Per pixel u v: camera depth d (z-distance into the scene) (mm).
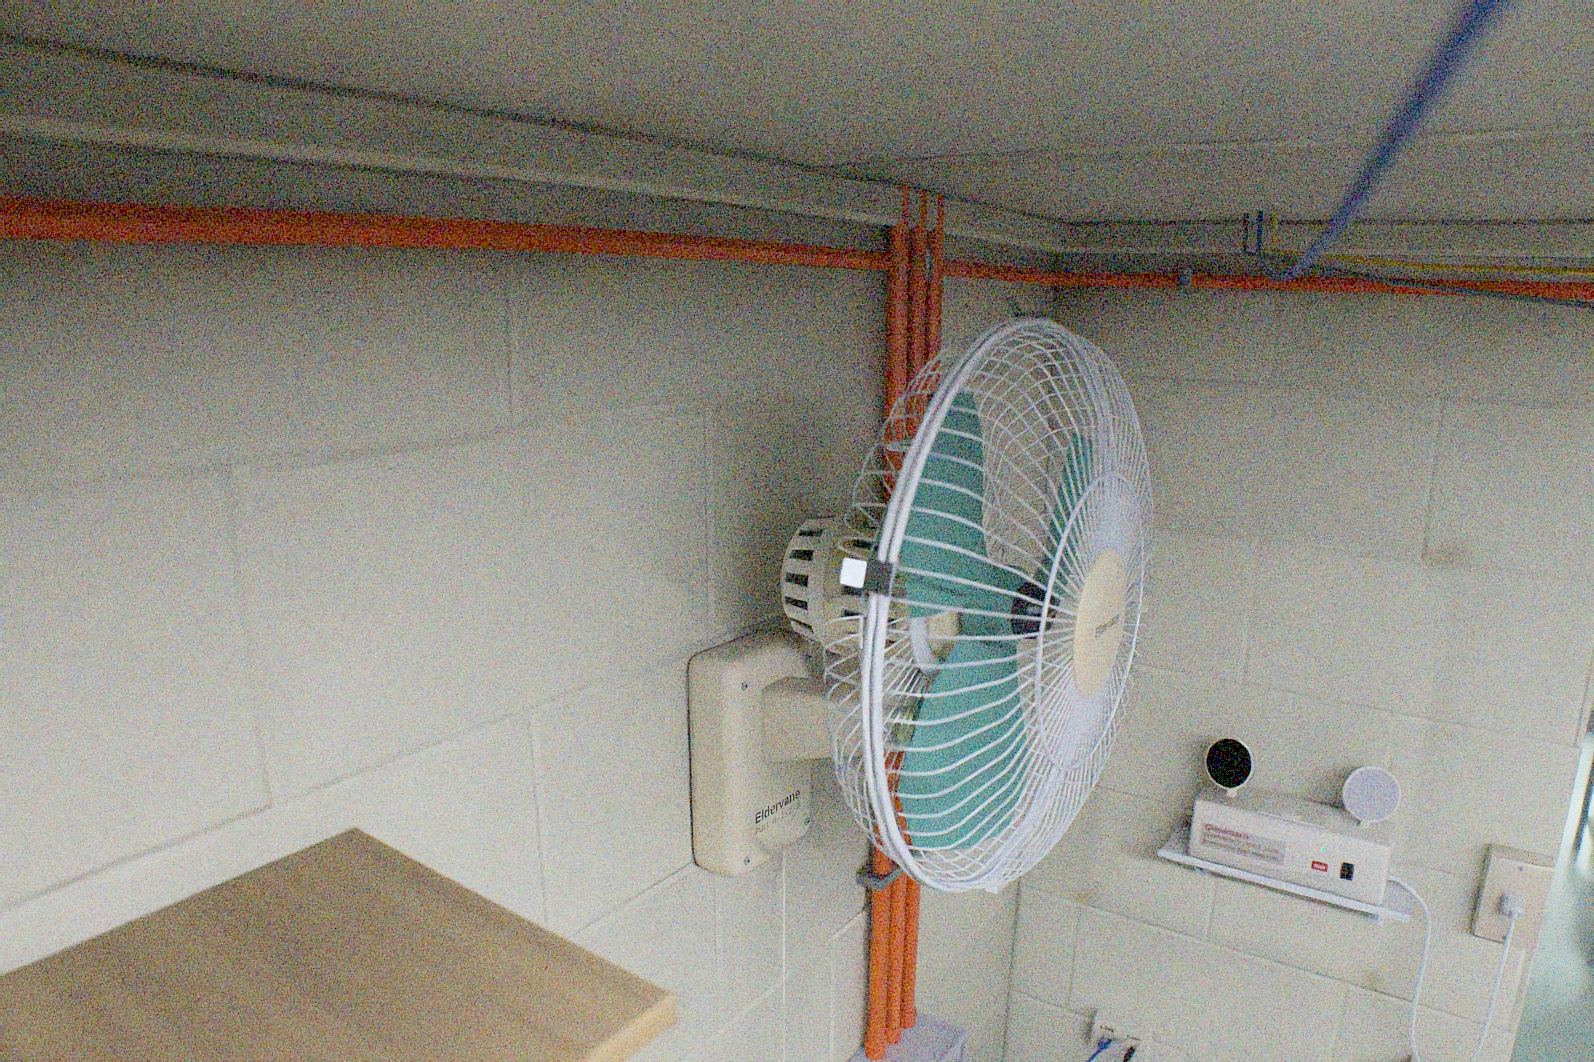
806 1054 1140
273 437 551
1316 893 1242
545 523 725
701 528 866
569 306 713
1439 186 838
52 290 448
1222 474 1326
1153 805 1468
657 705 851
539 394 704
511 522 700
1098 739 758
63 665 475
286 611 572
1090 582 674
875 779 606
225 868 558
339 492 589
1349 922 1328
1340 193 922
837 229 965
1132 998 1542
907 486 582
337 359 576
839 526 783
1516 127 578
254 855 572
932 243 1061
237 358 527
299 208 542
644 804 854
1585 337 1057
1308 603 1291
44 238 426
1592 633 1106
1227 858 1317
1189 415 1337
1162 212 1178
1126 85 530
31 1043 419
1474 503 1155
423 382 626
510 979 481
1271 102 551
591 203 715
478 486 673
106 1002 448
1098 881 1542
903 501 579
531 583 723
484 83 532
